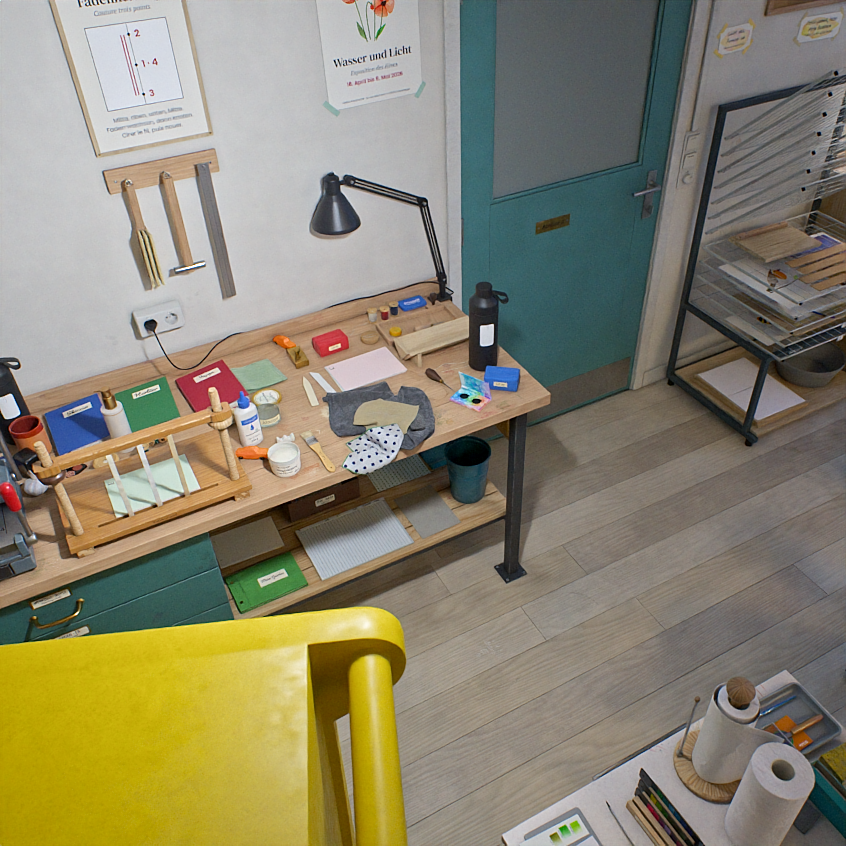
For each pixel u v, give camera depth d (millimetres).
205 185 2260
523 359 3367
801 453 3473
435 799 2371
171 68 2089
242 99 2225
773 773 1466
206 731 1150
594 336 3500
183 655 1246
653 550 3077
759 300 3310
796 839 1558
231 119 2241
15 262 2183
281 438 2287
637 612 2861
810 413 3675
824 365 3824
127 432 2240
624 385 3799
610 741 2497
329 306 2731
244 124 2266
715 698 1572
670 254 3428
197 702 1185
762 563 3018
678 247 3427
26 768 1109
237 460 2175
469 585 2968
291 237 2534
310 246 2584
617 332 3558
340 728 2548
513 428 2546
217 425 1970
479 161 2712
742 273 3348
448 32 2385
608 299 3408
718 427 3613
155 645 1260
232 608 2542
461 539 3139
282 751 1127
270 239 2504
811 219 3678
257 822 1053
